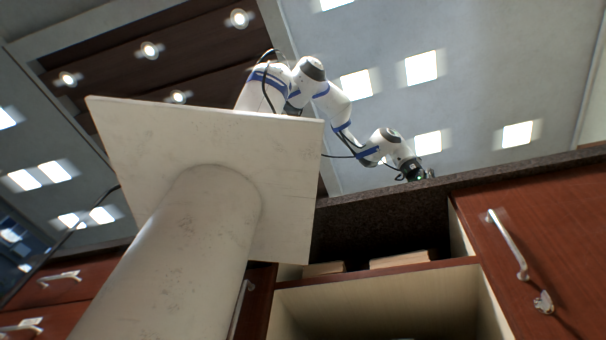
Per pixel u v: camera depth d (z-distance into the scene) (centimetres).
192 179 42.7
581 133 251.7
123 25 219.5
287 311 67.2
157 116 41.0
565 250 49.8
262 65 70.3
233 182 44.2
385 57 226.8
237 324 57.3
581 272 46.4
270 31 207.5
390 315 67.3
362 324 70.5
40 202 334.1
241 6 198.8
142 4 200.8
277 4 197.1
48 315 75.3
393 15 209.1
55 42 218.9
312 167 45.1
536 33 212.0
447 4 203.5
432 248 81.4
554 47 217.1
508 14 205.5
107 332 25.5
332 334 74.4
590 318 41.5
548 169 63.6
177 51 218.9
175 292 29.4
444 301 62.7
